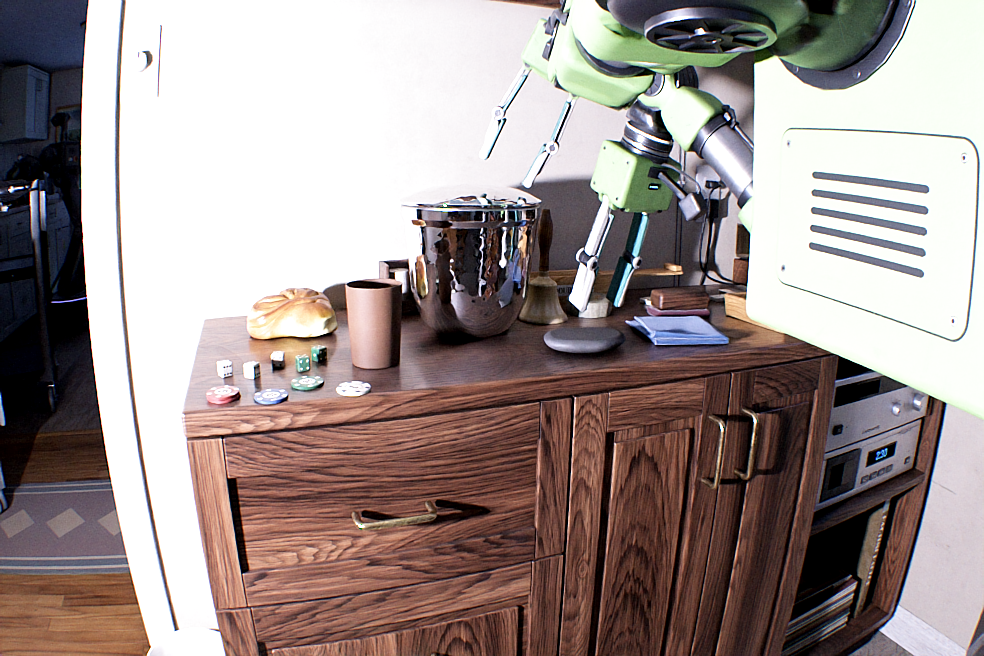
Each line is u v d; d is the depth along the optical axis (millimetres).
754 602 1053
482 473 795
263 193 1054
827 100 278
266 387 725
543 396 797
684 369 873
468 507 797
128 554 1059
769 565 1046
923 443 1278
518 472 813
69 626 1351
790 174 311
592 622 915
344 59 1059
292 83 1034
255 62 1002
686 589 968
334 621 751
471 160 1181
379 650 785
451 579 801
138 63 904
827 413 1021
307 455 701
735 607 1034
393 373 788
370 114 1096
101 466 2269
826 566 1379
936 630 1246
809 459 1025
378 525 711
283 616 725
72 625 1358
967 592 1169
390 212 1145
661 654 992
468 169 1182
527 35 1171
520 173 1221
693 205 727
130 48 906
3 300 3599
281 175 1060
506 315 923
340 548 744
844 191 273
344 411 707
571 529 854
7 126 4393
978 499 1166
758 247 345
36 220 2558
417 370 802
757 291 348
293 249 1093
